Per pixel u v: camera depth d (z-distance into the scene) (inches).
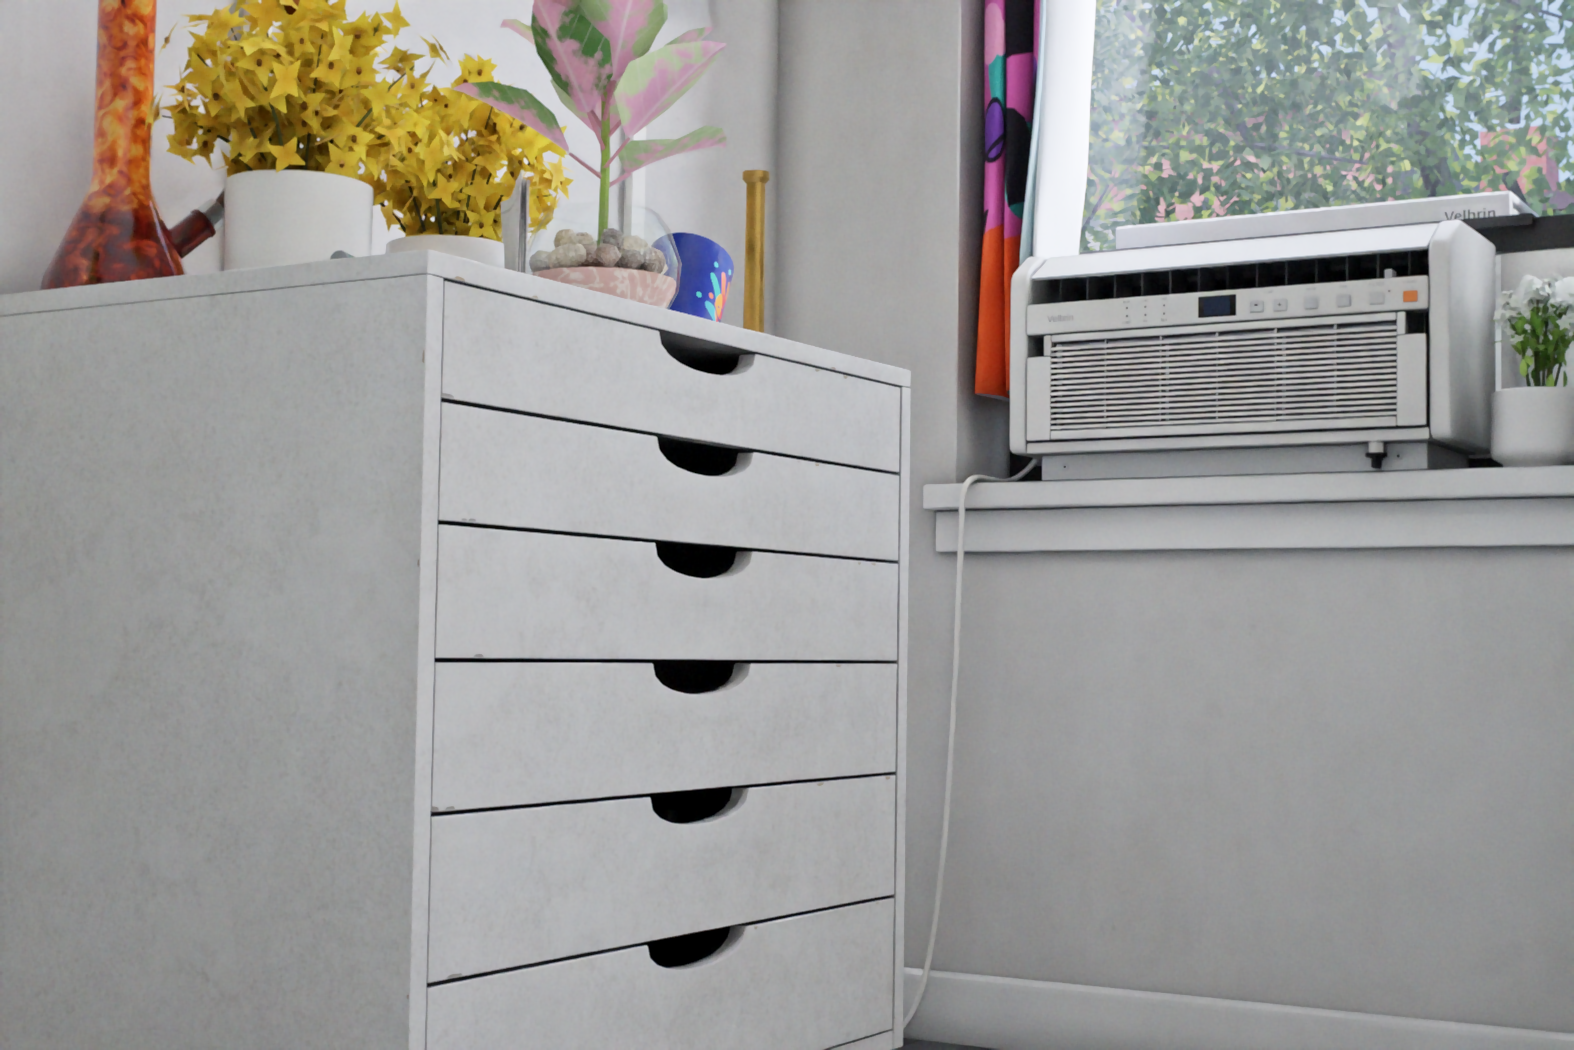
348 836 54.43
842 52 105.75
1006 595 99.58
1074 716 97.51
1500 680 88.01
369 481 54.73
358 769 54.38
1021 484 98.21
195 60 63.14
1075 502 96.80
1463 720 88.68
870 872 73.36
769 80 106.79
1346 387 90.72
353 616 54.75
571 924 58.88
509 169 75.45
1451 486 88.29
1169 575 95.57
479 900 55.53
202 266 74.30
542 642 57.98
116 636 59.12
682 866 63.57
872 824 73.54
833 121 105.79
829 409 71.47
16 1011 60.34
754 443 67.40
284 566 56.07
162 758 57.95
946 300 102.04
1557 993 86.18
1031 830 98.28
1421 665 89.68
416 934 53.36
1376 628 90.73
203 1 74.54
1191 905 94.19
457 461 55.07
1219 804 93.80
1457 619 89.03
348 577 54.91
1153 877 95.16
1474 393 91.04
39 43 68.49
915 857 101.23
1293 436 90.85
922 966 100.72
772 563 68.21
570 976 58.80
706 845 64.69
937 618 101.34
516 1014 56.76
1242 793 93.30
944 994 99.73
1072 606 97.86
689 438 64.40
